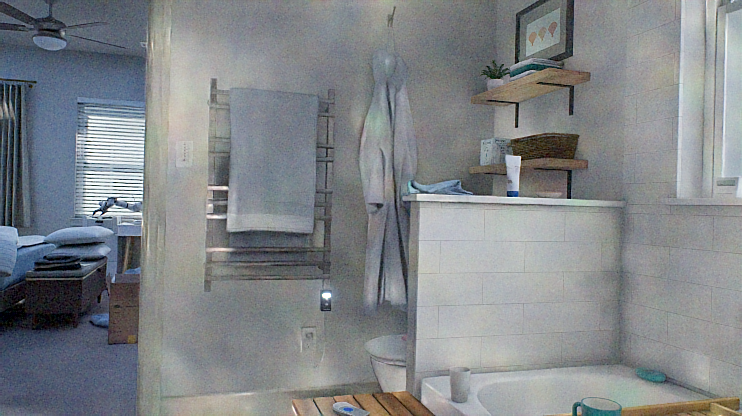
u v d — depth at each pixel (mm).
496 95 2468
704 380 1611
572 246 1880
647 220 1830
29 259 4652
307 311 2542
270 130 2356
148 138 2328
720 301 1569
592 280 1905
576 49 2225
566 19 2257
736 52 1661
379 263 2542
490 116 2819
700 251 1635
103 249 5056
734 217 1535
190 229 2389
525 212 1825
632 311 1882
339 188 2585
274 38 2493
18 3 4948
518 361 1820
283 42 2505
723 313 1559
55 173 6419
